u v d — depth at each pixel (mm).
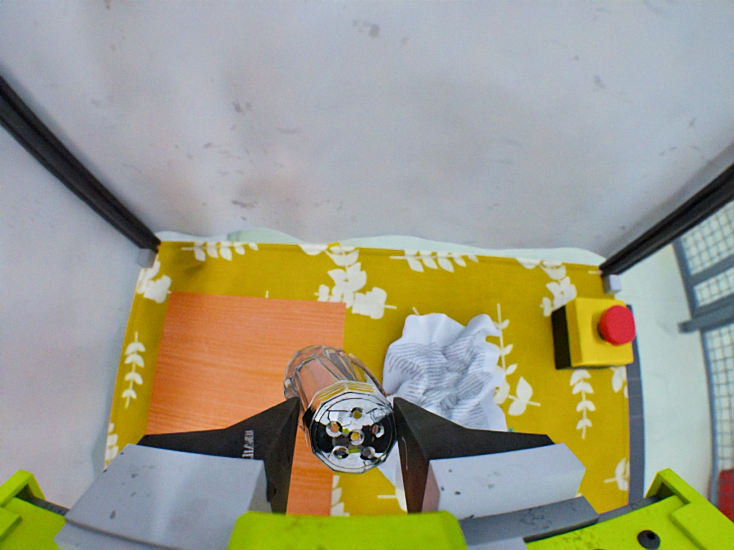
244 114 211
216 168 280
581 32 129
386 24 148
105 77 165
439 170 268
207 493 58
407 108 208
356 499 285
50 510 55
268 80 176
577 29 129
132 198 317
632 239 319
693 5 89
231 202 333
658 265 1200
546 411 311
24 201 199
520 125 204
